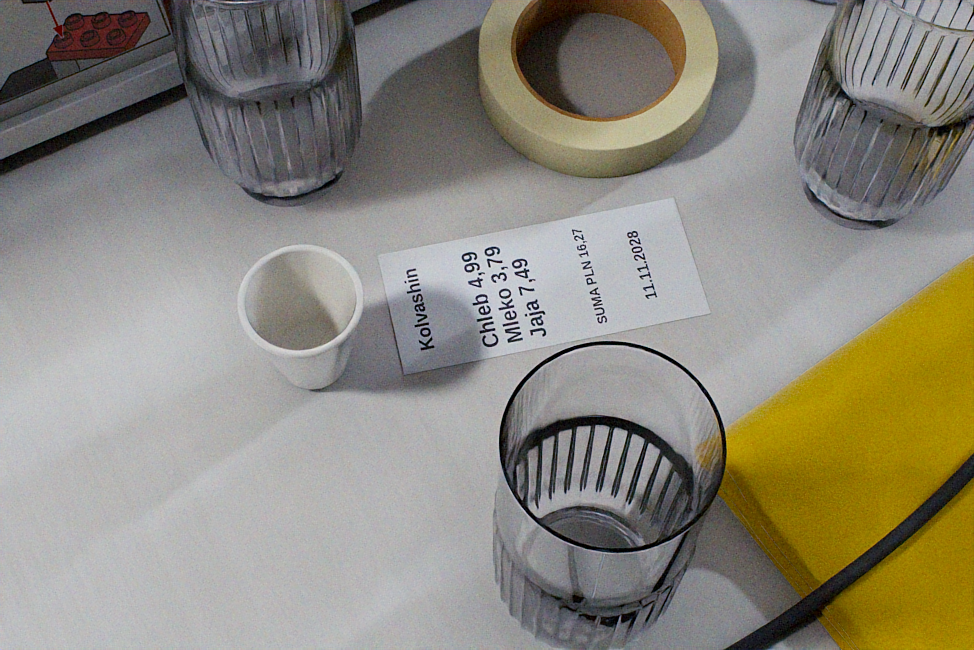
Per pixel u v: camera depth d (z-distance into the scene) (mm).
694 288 673
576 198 692
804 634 611
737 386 655
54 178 696
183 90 715
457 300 671
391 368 658
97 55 693
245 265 678
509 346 662
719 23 730
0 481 638
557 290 673
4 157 690
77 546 626
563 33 728
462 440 645
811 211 689
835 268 677
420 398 652
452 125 707
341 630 612
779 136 705
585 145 675
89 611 615
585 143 675
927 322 651
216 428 647
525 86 687
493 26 700
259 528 629
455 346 662
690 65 692
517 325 666
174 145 703
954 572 616
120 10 687
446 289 673
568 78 718
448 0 736
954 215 688
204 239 683
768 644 610
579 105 712
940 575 615
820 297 672
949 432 639
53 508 633
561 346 662
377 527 629
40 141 693
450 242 682
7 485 637
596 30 728
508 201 691
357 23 730
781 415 631
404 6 734
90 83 698
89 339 664
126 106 701
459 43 726
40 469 640
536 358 660
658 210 689
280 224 686
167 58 702
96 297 672
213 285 674
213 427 647
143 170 698
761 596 618
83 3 678
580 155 680
